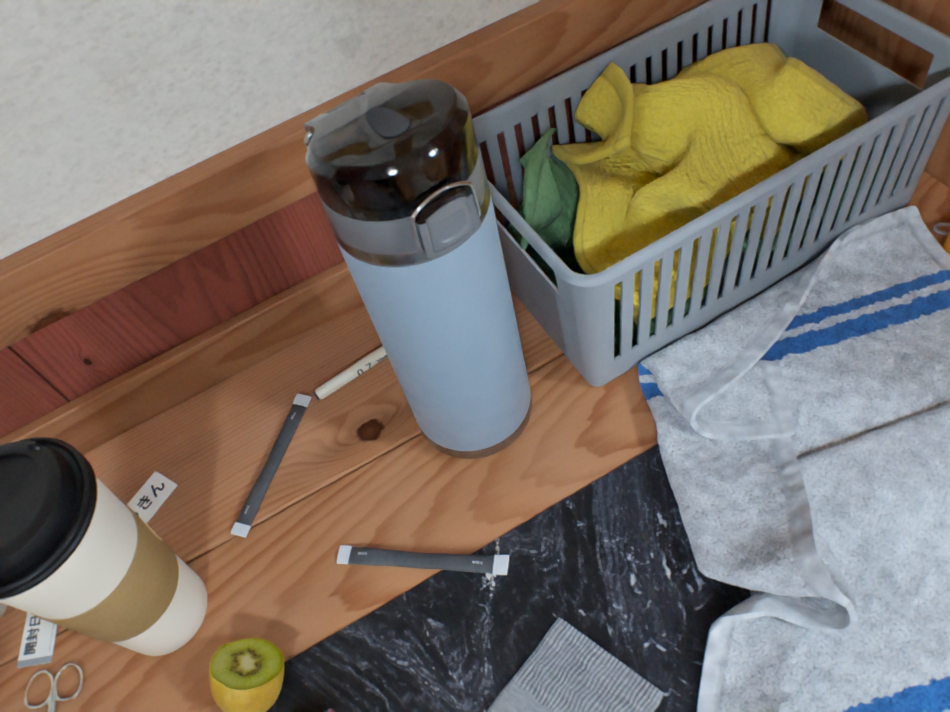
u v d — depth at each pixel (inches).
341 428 21.92
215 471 21.83
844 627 15.71
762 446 18.92
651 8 21.67
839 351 20.33
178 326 22.03
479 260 14.96
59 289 18.92
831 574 16.27
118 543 15.69
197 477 21.82
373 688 17.64
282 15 17.64
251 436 22.30
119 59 16.60
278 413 22.60
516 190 22.94
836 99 19.71
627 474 19.56
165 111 17.88
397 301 15.10
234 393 23.30
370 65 19.59
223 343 22.71
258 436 22.26
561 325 20.24
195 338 22.45
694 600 17.52
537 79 21.52
